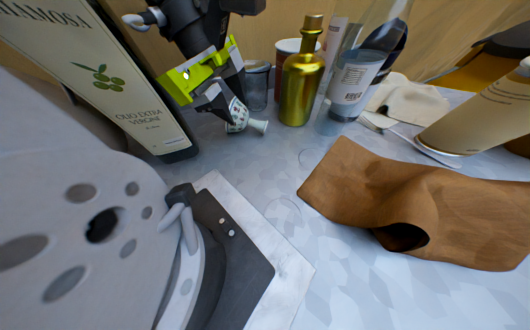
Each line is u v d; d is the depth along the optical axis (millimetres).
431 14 670
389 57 235
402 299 151
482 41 610
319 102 396
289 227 186
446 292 157
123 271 56
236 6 147
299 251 169
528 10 1138
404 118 338
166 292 81
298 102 272
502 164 256
